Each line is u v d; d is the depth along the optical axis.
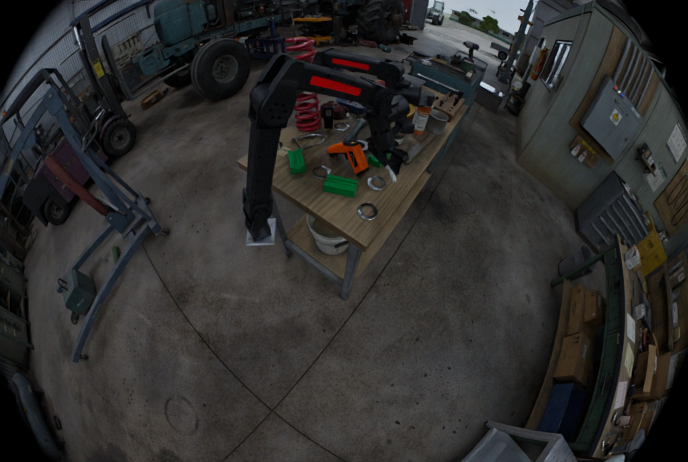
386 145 0.551
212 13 1.968
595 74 0.730
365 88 0.390
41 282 1.040
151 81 4.104
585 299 0.998
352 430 0.972
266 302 1.349
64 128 0.502
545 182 2.102
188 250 1.499
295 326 1.284
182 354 1.114
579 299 1.039
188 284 1.365
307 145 0.823
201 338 1.190
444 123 0.866
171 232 1.571
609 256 0.773
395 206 0.685
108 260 1.381
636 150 0.708
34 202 0.880
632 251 0.542
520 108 2.959
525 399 0.967
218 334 1.216
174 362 1.076
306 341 1.241
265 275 1.441
